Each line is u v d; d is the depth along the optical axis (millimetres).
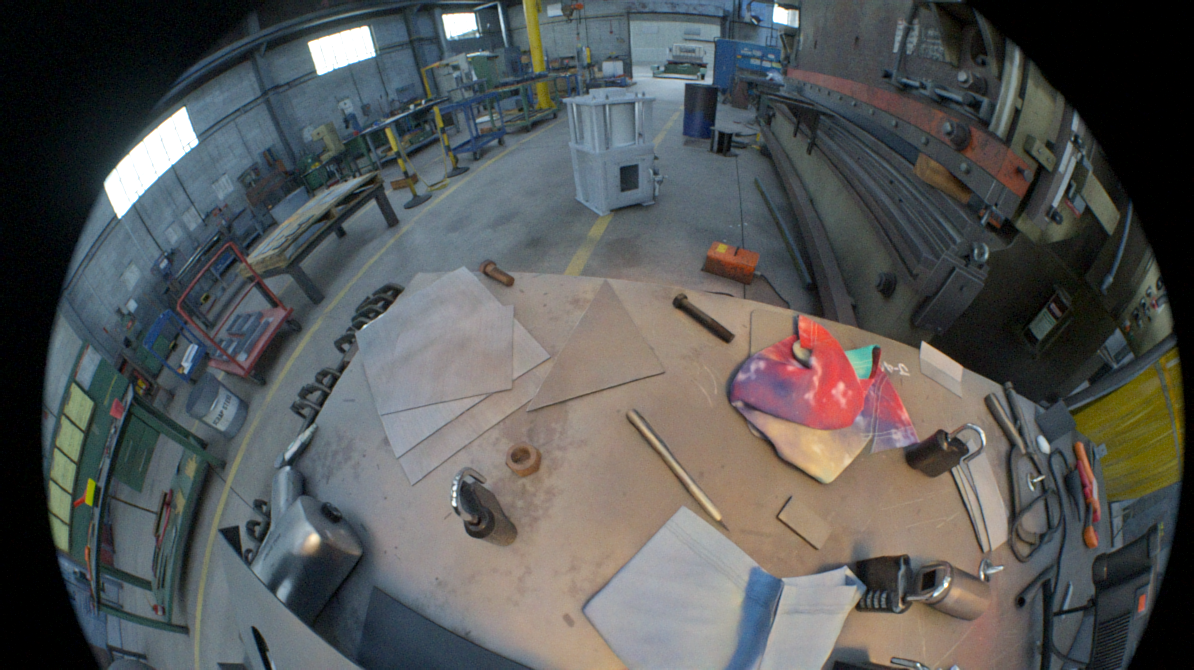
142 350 1699
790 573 252
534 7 2254
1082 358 568
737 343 367
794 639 212
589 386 344
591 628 242
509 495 298
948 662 179
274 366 1636
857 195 978
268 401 1488
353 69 3306
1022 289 632
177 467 1064
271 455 1301
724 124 3668
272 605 130
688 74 10203
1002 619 179
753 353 357
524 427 329
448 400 344
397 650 227
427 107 3429
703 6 4833
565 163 2673
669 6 5133
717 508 277
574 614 248
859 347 361
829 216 1432
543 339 382
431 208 2424
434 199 2538
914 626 209
